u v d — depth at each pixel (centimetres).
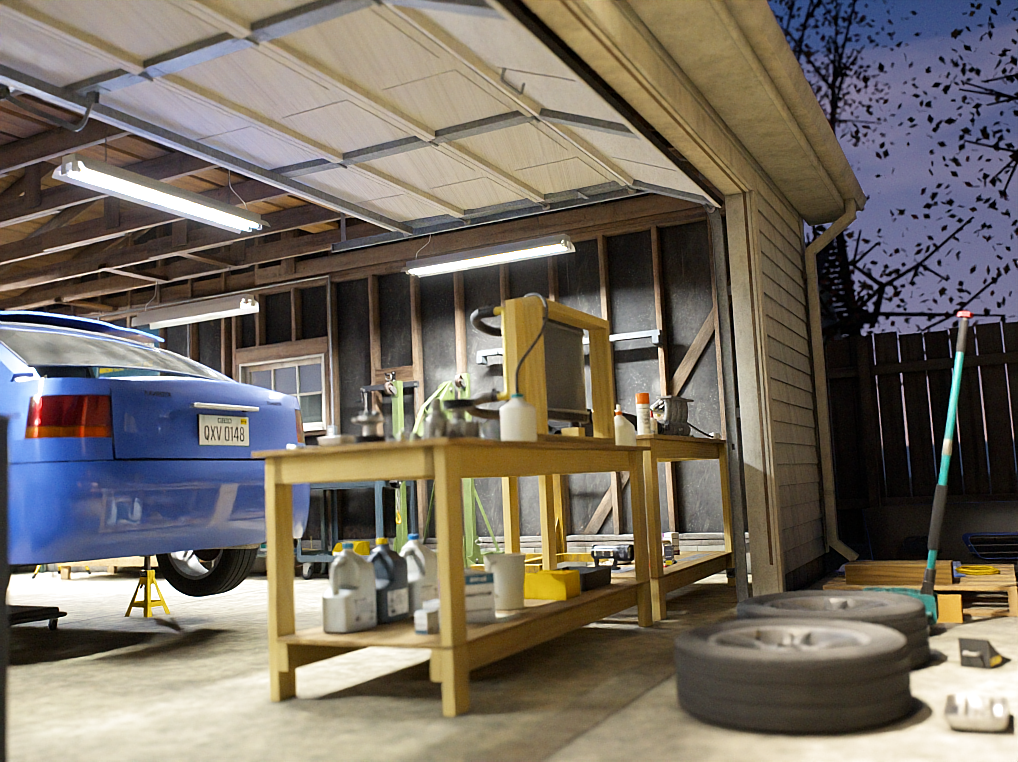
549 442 336.5
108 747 252.1
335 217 638.0
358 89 385.3
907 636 300.1
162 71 356.0
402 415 698.2
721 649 246.0
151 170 548.3
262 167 477.5
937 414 793.9
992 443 773.7
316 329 807.1
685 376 652.5
